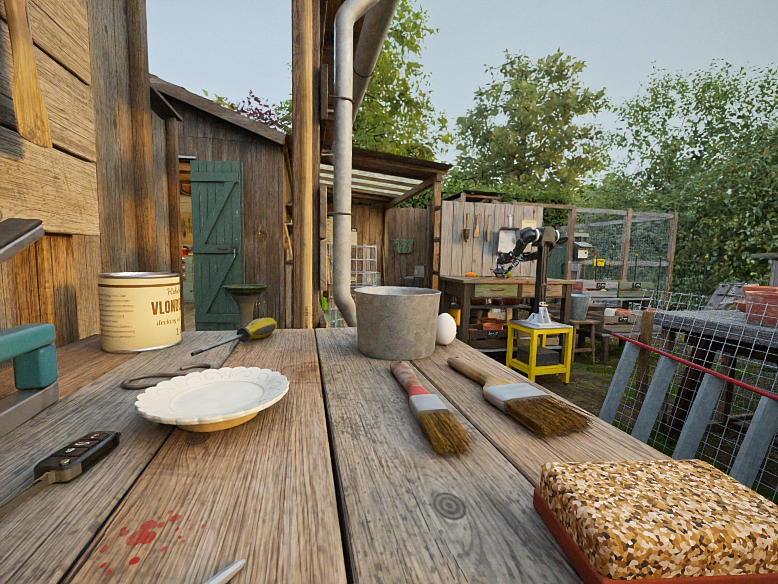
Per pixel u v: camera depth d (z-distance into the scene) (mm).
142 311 537
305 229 827
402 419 337
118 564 175
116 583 165
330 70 1977
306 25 797
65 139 546
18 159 457
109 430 305
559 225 9321
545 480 208
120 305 526
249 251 4313
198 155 4078
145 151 1257
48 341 343
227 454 273
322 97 888
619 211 5858
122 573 170
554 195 9161
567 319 3198
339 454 276
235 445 286
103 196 1064
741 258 5931
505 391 374
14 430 300
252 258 4330
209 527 200
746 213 5693
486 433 314
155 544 187
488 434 312
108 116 1092
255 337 617
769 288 1692
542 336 3007
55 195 525
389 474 252
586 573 167
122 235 1175
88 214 606
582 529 173
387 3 1222
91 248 1004
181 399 332
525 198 9057
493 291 2992
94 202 623
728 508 178
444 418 309
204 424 303
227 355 538
